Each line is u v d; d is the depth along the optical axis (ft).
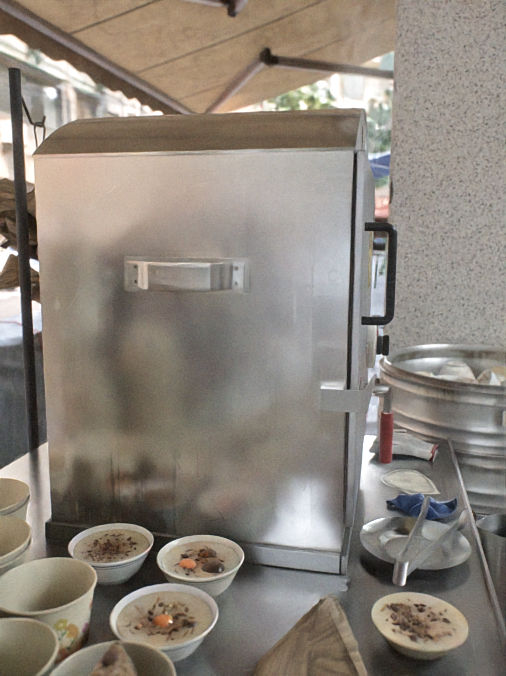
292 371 2.935
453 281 6.847
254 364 2.970
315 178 2.772
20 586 2.594
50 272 3.126
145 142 2.984
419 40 6.541
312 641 2.217
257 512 3.087
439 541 3.132
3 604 2.503
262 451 3.030
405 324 7.032
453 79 6.529
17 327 10.309
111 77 15.149
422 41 6.536
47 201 3.069
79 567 2.635
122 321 3.083
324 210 2.786
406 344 7.064
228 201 2.874
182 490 3.157
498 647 2.490
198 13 13.280
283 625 2.624
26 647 2.238
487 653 2.454
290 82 19.663
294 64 16.527
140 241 2.997
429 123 6.647
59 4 11.341
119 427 3.179
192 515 3.167
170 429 3.118
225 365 3.002
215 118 3.166
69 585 2.655
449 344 6.841
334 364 2.886
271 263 2.876
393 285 2.915
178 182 2.911
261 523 3.091
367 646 2.493
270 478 3.043
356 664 2.211
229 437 3.056
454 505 3.730
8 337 9.757
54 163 3.030
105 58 14.374
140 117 3.360
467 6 6.394
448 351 6.858
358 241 2.794
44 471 4.296
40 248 3.117
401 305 7.008
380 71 19.230
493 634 2.570
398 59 6.617
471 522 3.493
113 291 3.068
